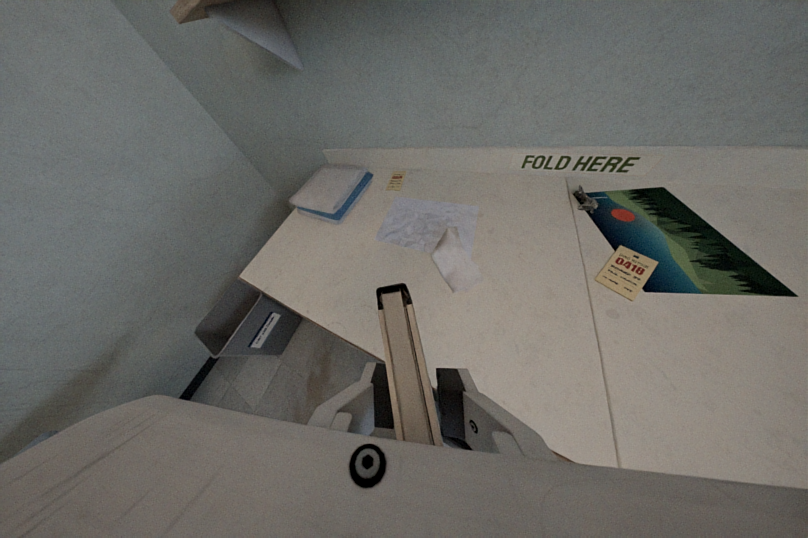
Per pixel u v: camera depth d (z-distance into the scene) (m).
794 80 0.293
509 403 0.303
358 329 0.449
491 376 0.331
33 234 0.692
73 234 0.773
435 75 0.518
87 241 0.809
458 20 0.414
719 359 0.266
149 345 1.049
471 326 0.390
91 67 0.741
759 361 0.253
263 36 0.515
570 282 0.388
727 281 0.316
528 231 0.487
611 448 0.246
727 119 0.355
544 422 0.279
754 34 0.279
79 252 0.794
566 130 0.487
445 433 0.067
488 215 0.553
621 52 0.352
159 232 1.019
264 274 0.646
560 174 0.562
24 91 0.631
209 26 0.667
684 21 0.298
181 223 1.099
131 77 0.838
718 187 0.419
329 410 0.060
